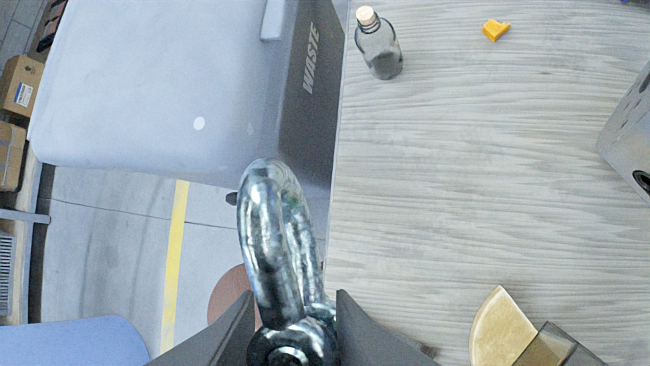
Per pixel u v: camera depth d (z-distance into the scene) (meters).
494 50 0.339
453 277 0.317
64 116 0.457
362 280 0.347
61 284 1.699
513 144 0.318
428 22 0.371
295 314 0.089
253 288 0.090
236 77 0.366
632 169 0.194
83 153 0.444
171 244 1.437
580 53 0.305
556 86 0.310
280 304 0.088
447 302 0.314
